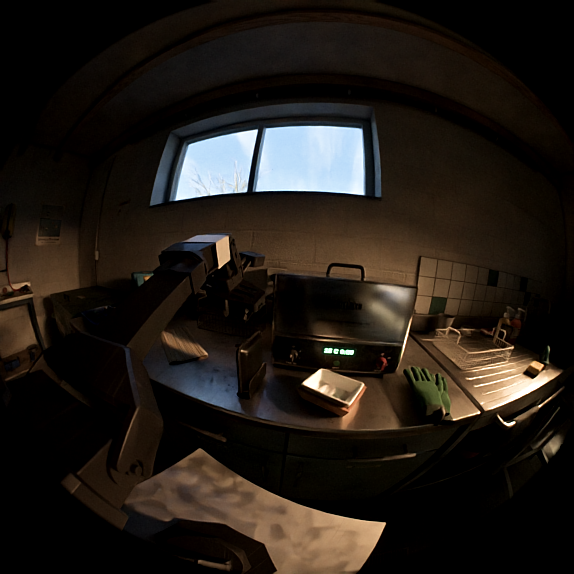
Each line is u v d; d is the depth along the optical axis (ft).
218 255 0.769
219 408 0.974
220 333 2.154
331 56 1.294
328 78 1.869
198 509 0.352
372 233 2.543
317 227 2.663
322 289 1.378
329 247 2.681
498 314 2.245
